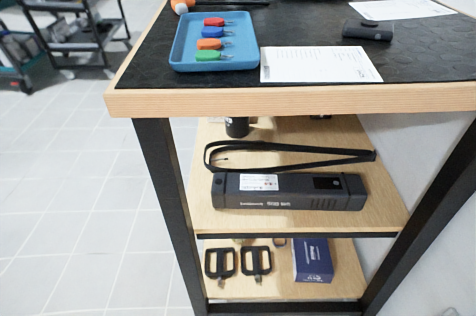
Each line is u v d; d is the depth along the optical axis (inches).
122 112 14.49
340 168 30.12
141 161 61.66
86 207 52.94
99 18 94.23
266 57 16.33
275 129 35.21
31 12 134.34
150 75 14.96
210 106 14.27
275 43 17.79
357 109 14.48
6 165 61.44
